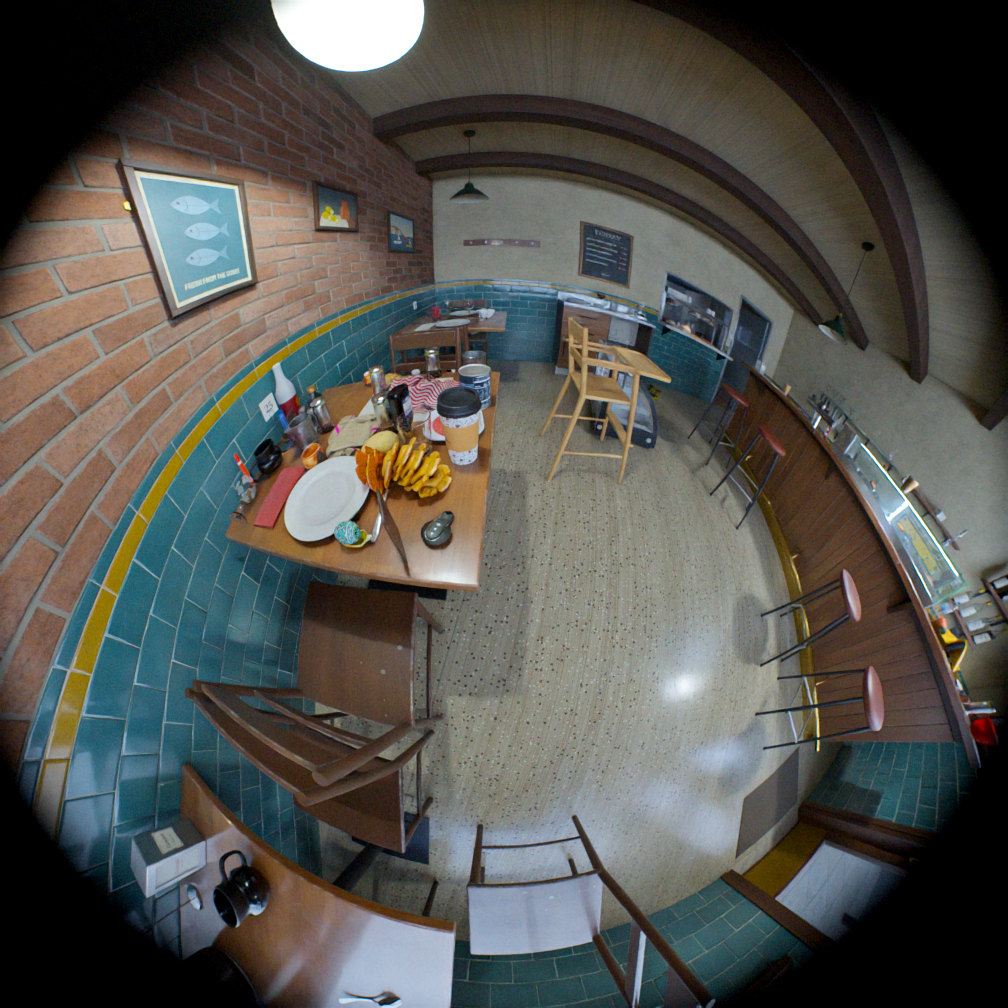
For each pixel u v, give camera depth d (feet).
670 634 3.150
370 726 2.309
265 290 1.053
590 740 2.238
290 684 1.964
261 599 1.919
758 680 1.909
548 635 3.368
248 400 1.578
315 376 2.729
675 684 2.563
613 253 4.792
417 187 2.225
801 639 1.799
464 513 1.630
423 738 2.003
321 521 1.534
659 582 3.765
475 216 4.163
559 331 7.305
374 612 2.105
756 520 4.487
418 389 2.370
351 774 0.664
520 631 3.419
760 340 4.937
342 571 1.402
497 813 1.413
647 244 3.928
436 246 5.232
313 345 2.435
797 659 1.613
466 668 3.069
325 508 1.604
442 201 3.441
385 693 1.628
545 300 7.088
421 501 1.687
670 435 6.516
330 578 3.588
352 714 1.428
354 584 3.774
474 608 3.639
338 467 1.839
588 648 3.200
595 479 5.236
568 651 3.197
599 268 5.520
